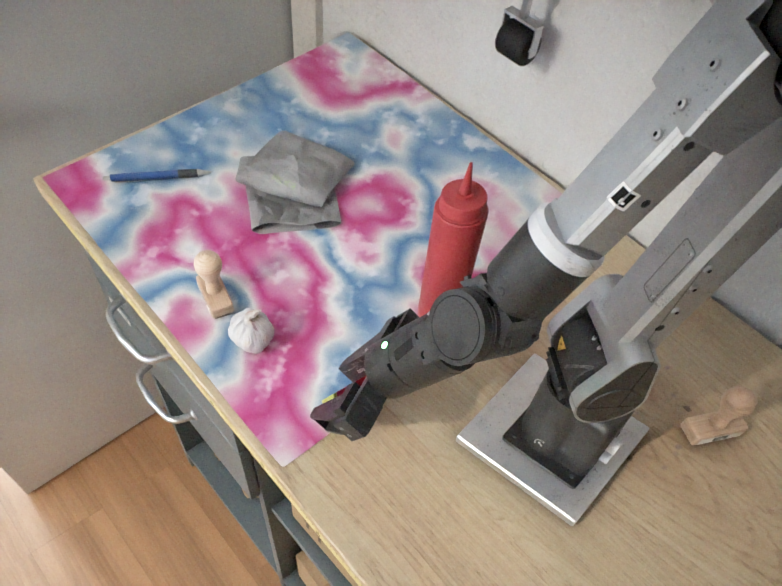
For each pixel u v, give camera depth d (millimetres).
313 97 966
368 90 971
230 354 746
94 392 1504
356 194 869
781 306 739
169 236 833
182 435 1515
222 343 753
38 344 1298
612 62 741
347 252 820
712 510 657
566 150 857
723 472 677
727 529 647
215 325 766
